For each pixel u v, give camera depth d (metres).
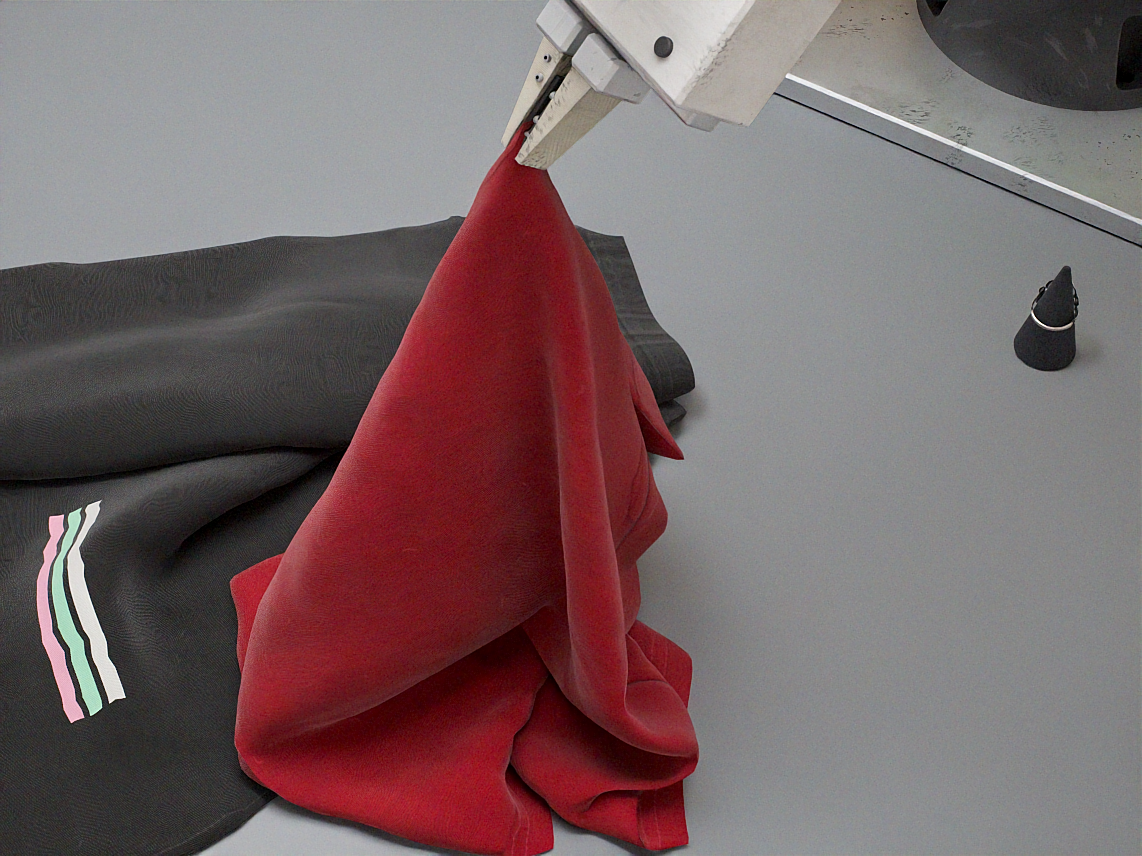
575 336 0.691
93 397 0.885
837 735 0.824
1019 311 0.975
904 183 1.029
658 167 1.031
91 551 0.827
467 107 1.055
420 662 0.773
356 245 0.979
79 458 0.875
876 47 1.071
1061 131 1.034
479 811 0.778
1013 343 0.962
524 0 1.111
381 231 0.989
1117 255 1.001
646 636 0.839
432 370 0.700
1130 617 0.864
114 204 1.003
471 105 1.056
